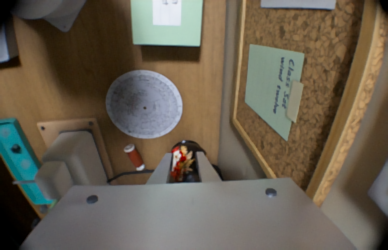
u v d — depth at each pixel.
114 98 0.368
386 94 0.085
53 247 0.065
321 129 0.124
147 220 0.084
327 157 0.115
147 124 0.405
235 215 0.086
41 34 0.294
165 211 0.090
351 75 0.093
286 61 0.156
